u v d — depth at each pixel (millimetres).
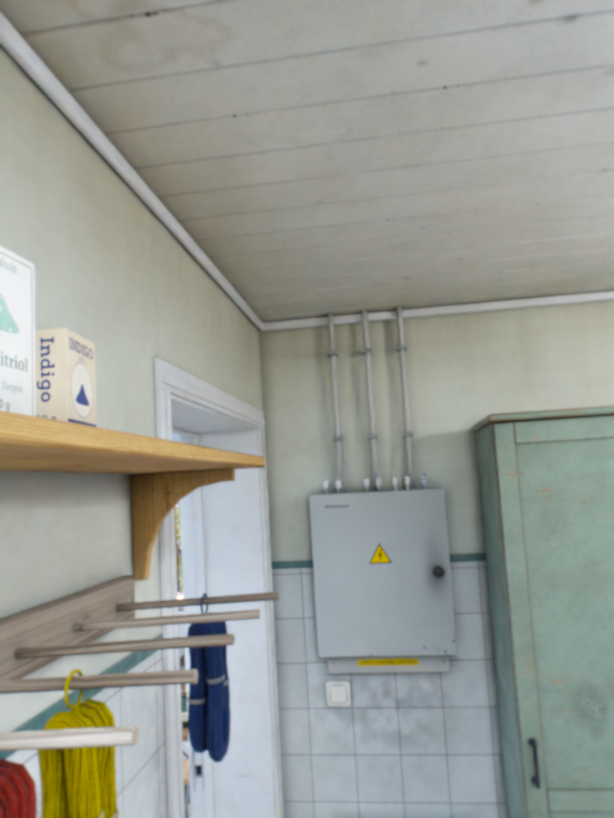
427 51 895
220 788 2052
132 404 1131
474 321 2219
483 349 2205
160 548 1208
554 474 1746
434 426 2202
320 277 1851
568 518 1729
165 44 852
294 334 2305
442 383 2213
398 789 2098
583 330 2164
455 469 2177
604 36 883
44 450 465
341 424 2248
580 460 1740
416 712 2115
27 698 758
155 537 1096
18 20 793
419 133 1108
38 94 882
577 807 1648
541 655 1704
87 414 623
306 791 2138
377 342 2259
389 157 1184
